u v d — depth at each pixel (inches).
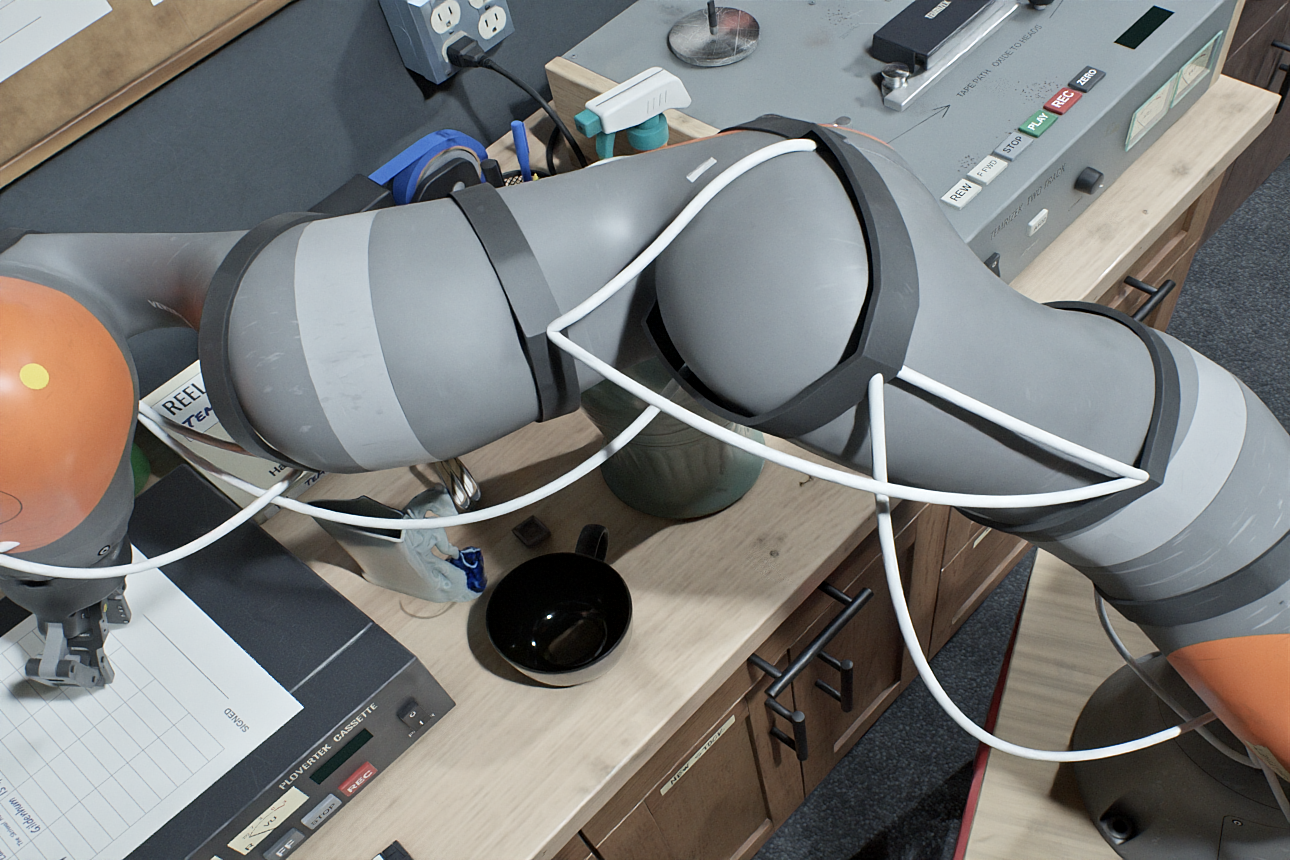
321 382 21.97
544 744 37.71
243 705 34.47
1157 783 37.00
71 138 39.14
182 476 39.26
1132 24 44.33
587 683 38.68
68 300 24.46
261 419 22.72
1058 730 42.39
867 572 48.68
